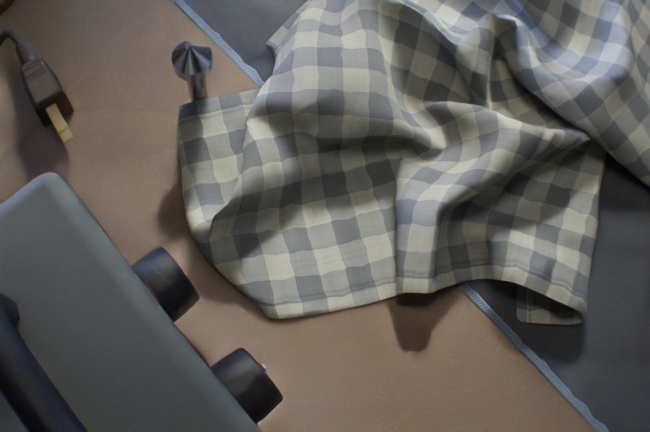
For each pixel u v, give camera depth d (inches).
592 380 15.59
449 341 15.77
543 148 15.91
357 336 15.70
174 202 16.42
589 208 16.56
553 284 15.41
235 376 12.18
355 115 15.92
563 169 17.06
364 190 16.68
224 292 15.84
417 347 15.69
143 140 16.85
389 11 16.89
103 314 9.65
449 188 15.48
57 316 9.59
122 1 18.03
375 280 16.03
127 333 9.59
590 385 15.56
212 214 15.83
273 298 15.64
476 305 16.03
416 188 15.91
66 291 9.71
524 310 15.97
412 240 15.43
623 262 16.50
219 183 16.37
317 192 16.51
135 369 9.44
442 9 18.22
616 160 16.77
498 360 15.68
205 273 15.95
